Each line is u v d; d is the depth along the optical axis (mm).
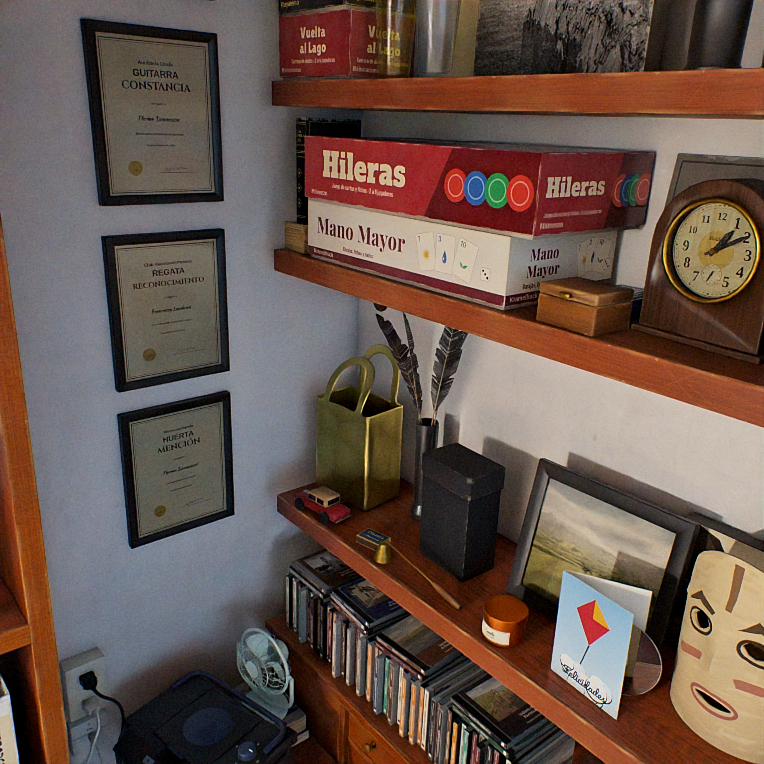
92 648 1461
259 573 1680
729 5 768
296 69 1237
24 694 1124
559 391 1256
